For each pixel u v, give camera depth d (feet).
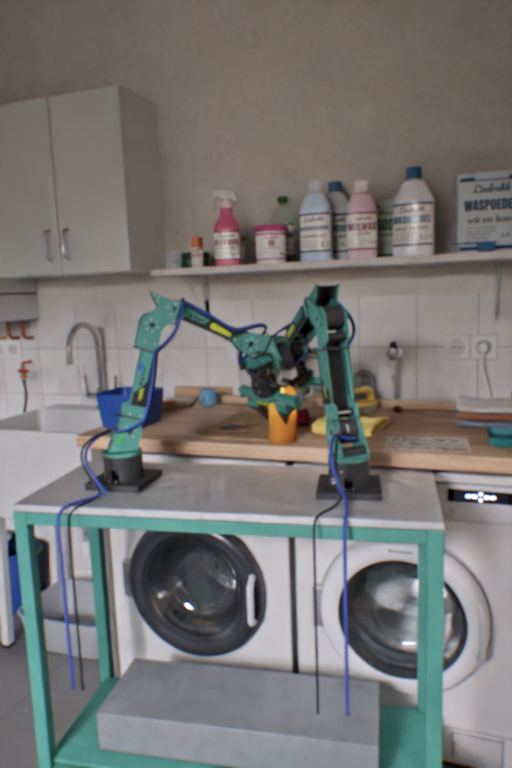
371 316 7.055
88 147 6.977
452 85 6.407
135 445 4.833
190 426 6.280
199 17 7.200
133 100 7.033
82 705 6.612
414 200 6.040
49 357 8.681
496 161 6.379
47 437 6.888
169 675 5.370
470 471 5.174
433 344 6.870
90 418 8.140
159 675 5.376
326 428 4.601
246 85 7.139
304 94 6.932
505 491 4.997
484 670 5.303
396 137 6.673
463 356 6.760
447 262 6.182
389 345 7.037
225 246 6.784
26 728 6.289
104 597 5.772
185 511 4.249
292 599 5.918
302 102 6.953
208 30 7.188
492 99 6.301
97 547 5.683
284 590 5.841
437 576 3.932
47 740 4.806
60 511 4.347
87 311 8.346
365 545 5.387
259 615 5.867
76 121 6.977
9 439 7.083
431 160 6.589
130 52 7.561
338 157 6.914
